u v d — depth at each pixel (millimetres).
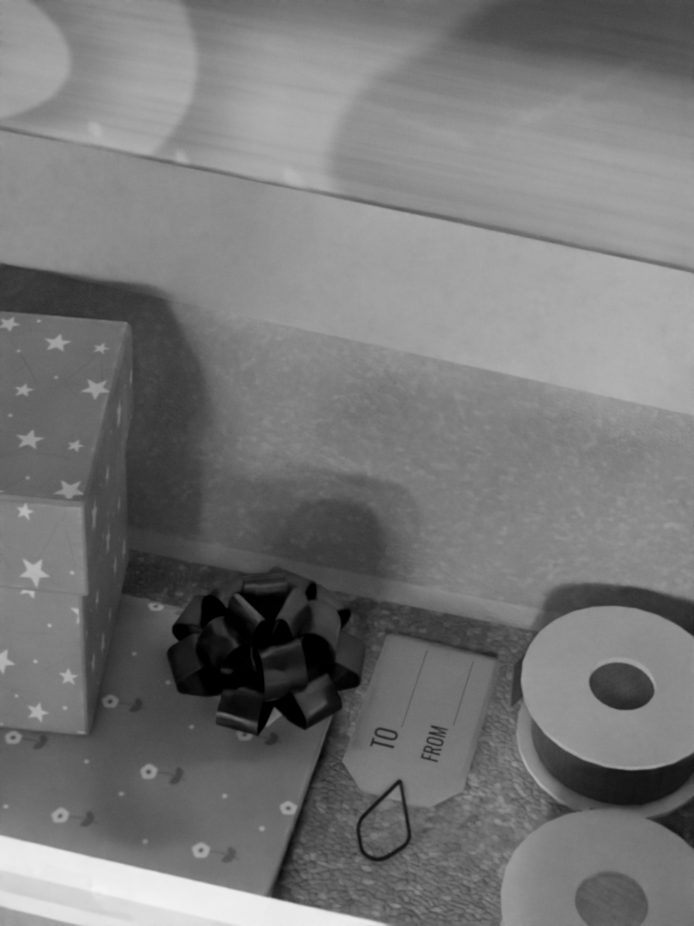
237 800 742
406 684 802
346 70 334
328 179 344
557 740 754
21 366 754
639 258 335
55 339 766
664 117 322
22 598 729
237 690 755
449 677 806
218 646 757
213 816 737
